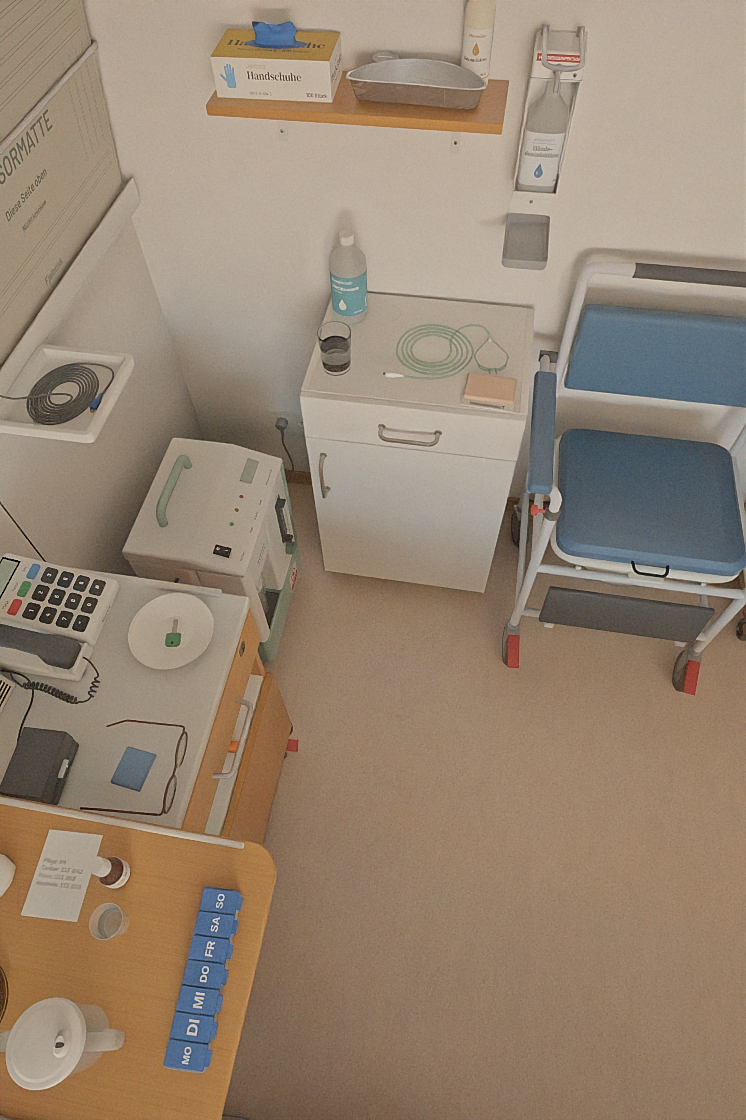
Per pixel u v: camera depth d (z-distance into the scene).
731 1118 1.425
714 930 1.613
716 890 1.659
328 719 1.912
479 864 1.700
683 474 1.647
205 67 1.323
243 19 1.245
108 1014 0.803
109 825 0.919
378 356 1.544
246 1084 1.471
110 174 1.460
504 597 2.115
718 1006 1.531
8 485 1.314
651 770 1.818
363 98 1.207
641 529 1.561
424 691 1.952
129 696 1.110
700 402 1.629
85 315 1.493
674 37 1.157
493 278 1.596
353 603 2.113
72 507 1.546
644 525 1.567
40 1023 0.714
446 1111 1.440
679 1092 1.450
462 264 1.579
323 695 1.951
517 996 1.549
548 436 1.455
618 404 1.848
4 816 0.928
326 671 1.991
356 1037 1.512
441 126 1.183
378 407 1.468
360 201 1.495
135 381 1.756
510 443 1.490
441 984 1.564
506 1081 1.465
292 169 1.461
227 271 1.707
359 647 2.031
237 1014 0.801
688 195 1.367
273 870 0.885
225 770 1.357
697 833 1.730
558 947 1.600
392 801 1.787
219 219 1.590
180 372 2.021
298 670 1.994
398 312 1.628
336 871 1.698
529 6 1.156
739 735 1.865
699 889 1.661
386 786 1.808
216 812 1.313
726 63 1.175
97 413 1.166
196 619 1.175
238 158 1.462
